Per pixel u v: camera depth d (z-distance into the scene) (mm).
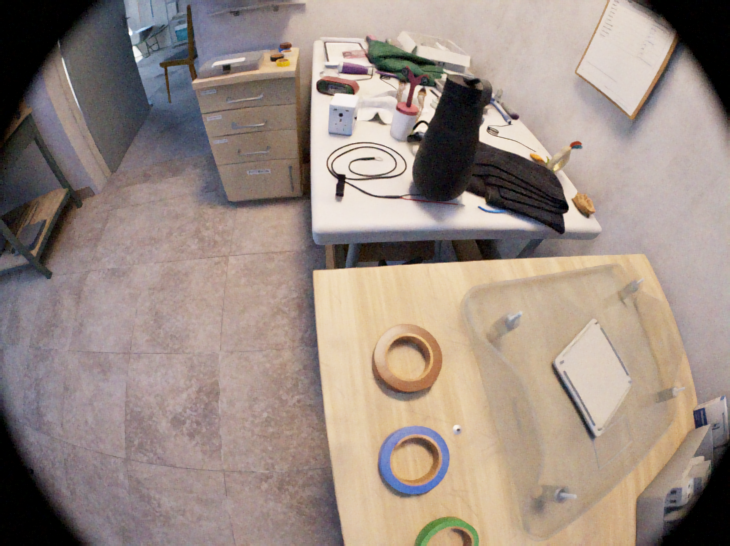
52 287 920
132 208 1248
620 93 360
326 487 780
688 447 171
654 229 378
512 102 756
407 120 475
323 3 781
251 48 898
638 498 164
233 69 728
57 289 924
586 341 261
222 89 772
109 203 1249
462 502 181
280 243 1243
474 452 204
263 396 910
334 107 448
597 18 322
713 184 215
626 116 379
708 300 255
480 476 193
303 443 849
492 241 1009
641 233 413
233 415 857
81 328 872
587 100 472
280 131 992
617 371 244
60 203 995
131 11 2218
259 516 689
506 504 179
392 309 264
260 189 1239
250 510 694
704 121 190
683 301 316
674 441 202
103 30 756
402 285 279
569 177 602
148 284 1047
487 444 208
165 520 590
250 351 987
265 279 1143
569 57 471
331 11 820
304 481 781
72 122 846
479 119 308
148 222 1213
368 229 394
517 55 658
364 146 483
